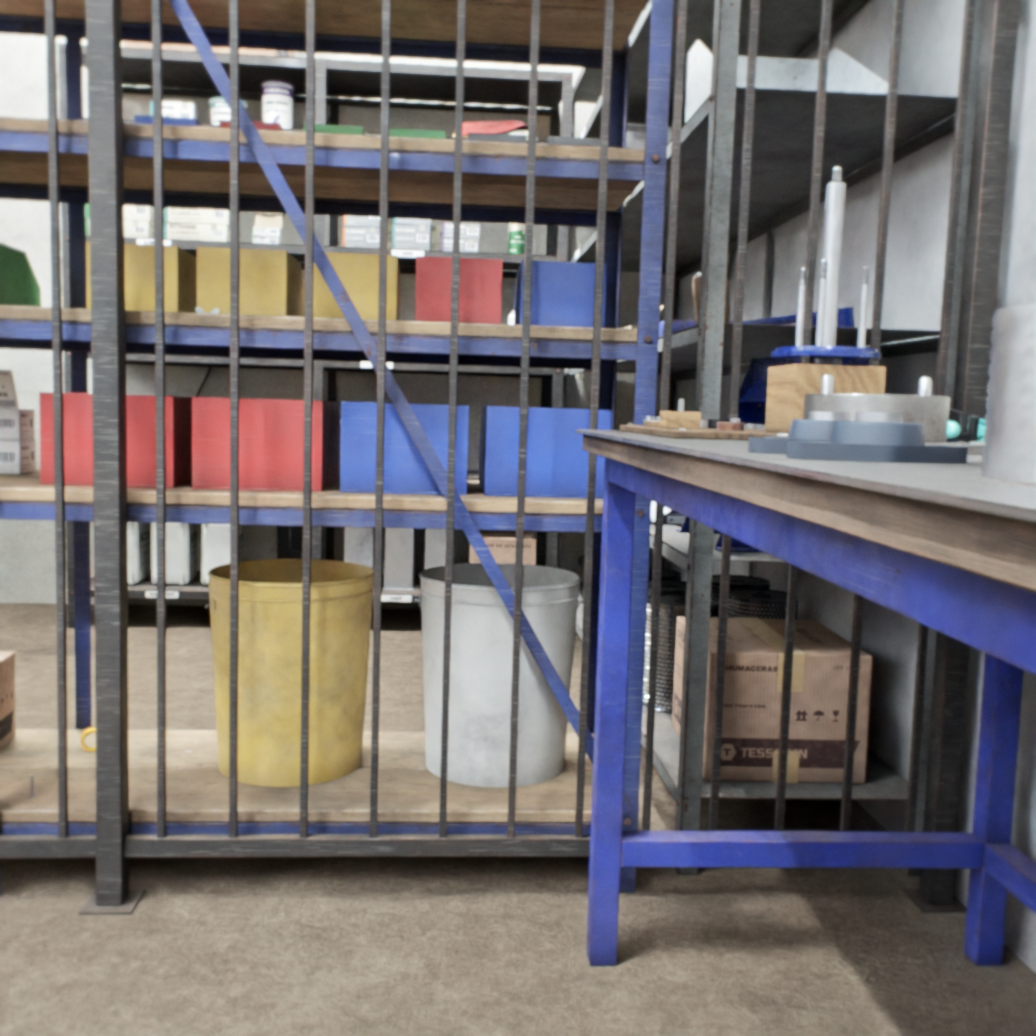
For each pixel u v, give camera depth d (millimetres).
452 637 1890
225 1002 1459
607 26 1638
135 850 1718
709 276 1793
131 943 1610
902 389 2109
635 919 1729
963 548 412
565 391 4150
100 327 1620
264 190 2023
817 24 2534
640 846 1564
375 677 1718
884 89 1914
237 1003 1458
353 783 1906
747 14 2482
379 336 1663
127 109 4032
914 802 1803
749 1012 1473
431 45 2080
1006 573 381
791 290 2803
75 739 2108
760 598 2540
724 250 1790
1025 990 1557
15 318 1665
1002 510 365
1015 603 431
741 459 685
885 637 2162
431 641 1933
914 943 1683
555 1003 1479
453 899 1779
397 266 1900
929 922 1754
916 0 2096
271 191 2030
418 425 1714
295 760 1878
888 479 483
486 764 1901
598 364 1690
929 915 1779
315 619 1851
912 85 2102
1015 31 1666
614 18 1918
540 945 1636
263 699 1858
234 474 1670
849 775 1790
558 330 1721
